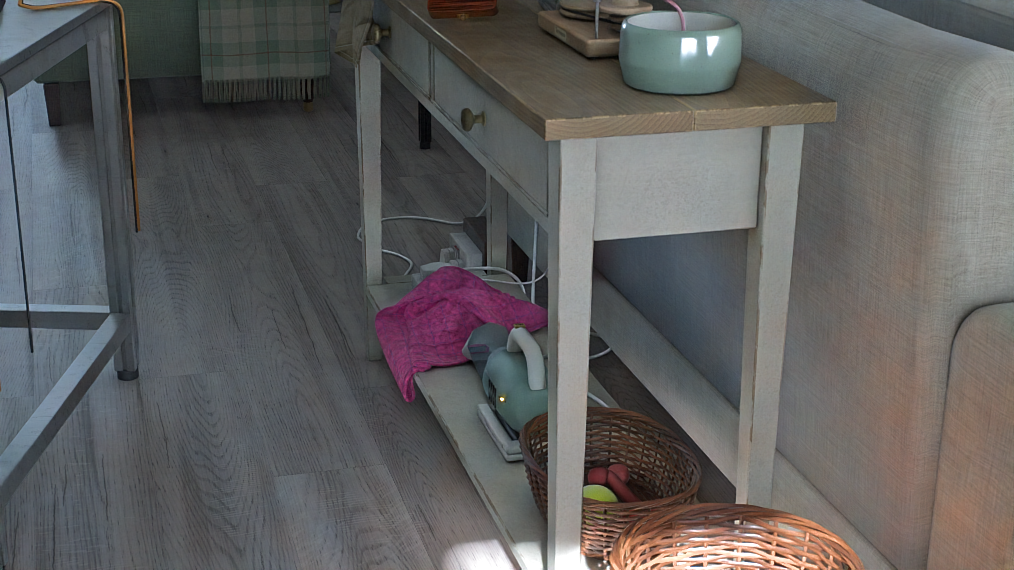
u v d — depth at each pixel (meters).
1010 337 1.621
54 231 3.893
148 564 2.394
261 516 2.537
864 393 1.898
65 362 3.123
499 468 2.338
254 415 2.896
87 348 2.826
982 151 1.660
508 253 3.561
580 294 1.831
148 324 3.316
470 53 2.041
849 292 1.903
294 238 3.855
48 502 2.578
